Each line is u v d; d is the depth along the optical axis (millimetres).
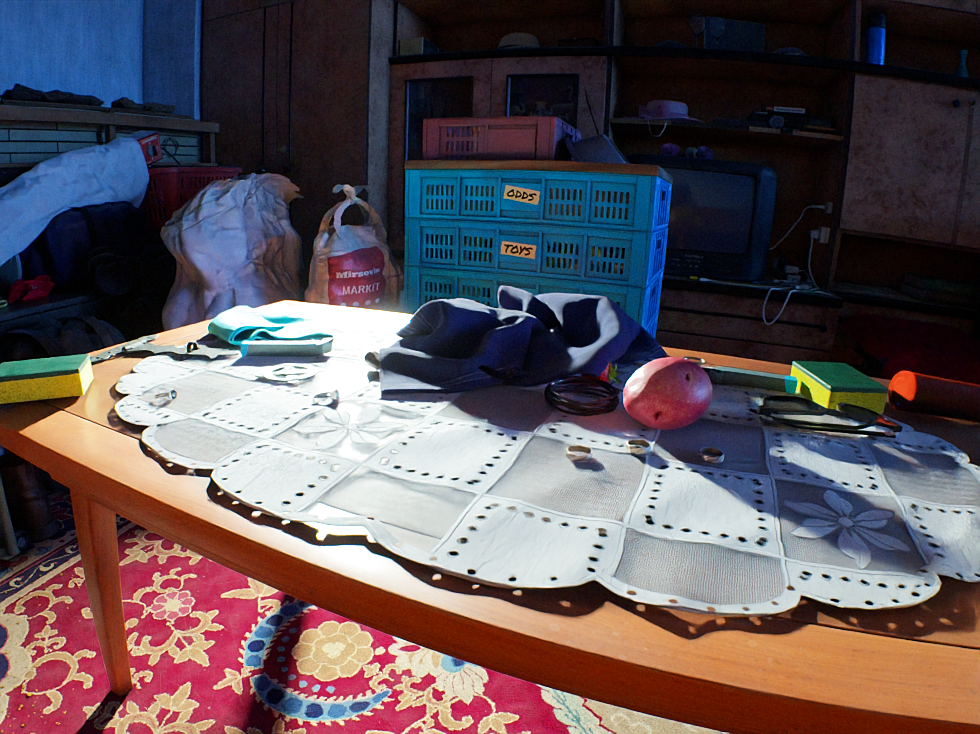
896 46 1803
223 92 2240
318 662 777
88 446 400
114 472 365
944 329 1537
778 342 1819
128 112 1929
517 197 1236
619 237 1173
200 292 1313
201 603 875
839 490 368
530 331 616
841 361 1936
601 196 1168
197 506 333
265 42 2101
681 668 221
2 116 1344
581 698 729
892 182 1683
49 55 1846
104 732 594
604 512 344
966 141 1539
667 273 1951
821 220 1979
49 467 399
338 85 2063
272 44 2094
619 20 1984
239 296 1339
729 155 2193
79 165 1451
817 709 195
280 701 697
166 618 828
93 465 371
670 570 286
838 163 1770
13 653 689
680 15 2040
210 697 686
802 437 459
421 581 279
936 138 1577
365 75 2015
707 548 311
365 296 1368
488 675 772
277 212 1496
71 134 1690
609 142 1195
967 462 405
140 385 532
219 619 844
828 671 211
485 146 1259
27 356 1070
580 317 674
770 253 2261
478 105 2095
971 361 1288
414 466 400
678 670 220
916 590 252
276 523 323
